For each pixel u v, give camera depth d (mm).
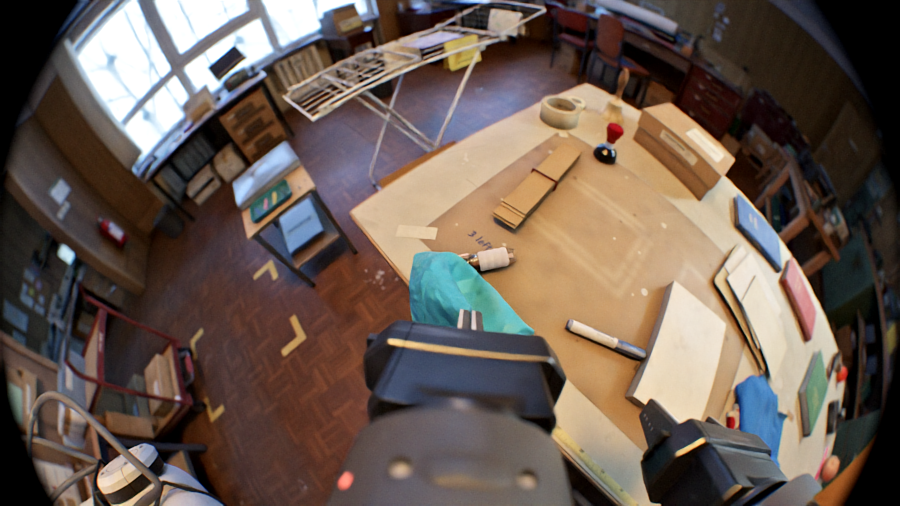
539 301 363
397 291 1228
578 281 370
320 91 2539
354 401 1011
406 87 2222
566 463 816
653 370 275
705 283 338
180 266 1512
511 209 413
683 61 1183
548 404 99
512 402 99
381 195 484
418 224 443
